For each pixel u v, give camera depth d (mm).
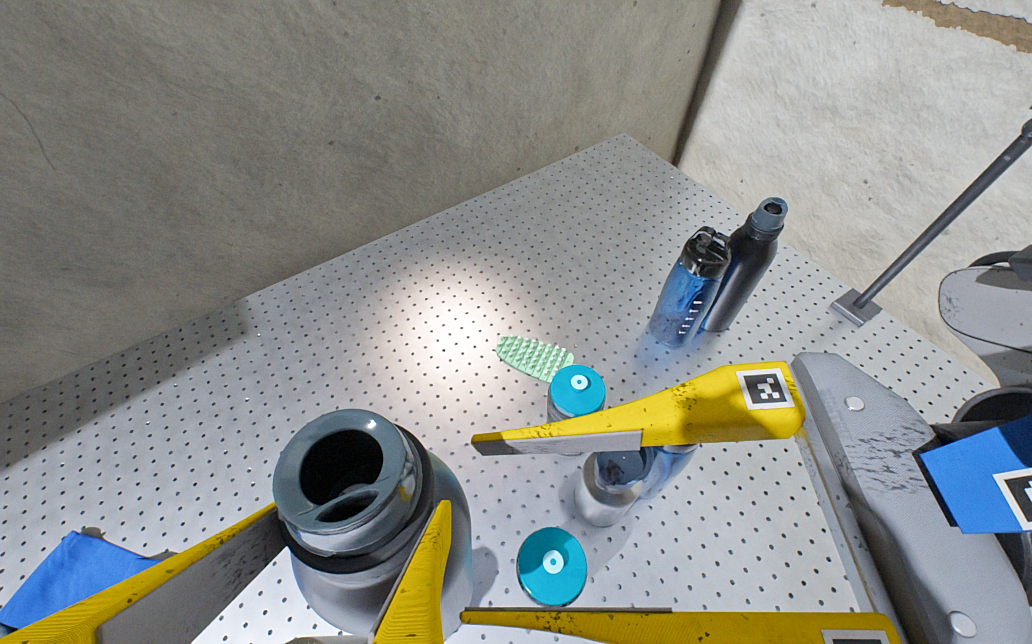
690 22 1295
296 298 873
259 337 821
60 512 650
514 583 575
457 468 665
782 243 910
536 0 989
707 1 1276
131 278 911
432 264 915
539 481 649
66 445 711
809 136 1287
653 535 602
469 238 955
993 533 126
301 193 991
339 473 165
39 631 78
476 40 976
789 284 846
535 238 946
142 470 682
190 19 694
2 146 672
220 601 113
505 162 1268
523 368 753
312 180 984
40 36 619
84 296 883
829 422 153
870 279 1332
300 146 919
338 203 1059
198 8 691
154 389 765
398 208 1167
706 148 1606
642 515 617
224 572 115
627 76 1306
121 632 85
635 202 1001
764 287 845
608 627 133
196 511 643
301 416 725
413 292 871
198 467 681
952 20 936
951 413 686
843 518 142
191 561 105
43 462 698
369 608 148
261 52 774
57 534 632
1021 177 959
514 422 704
